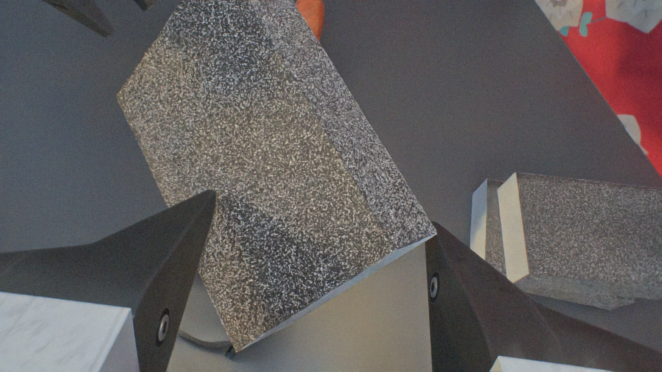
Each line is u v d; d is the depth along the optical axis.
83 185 0.321
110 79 0.360
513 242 0.296
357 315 0.305
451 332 0.110
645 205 0.303
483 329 0.093
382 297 0.312
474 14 0.438
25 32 0.369
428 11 0.432
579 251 0.284
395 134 0.369
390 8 0.428
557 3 0.432
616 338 0.097
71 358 0.073
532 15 0.446
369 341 0.299
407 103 0.384
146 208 0.319
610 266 0.282
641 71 0.373
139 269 0.094
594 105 0.407
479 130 0.381
